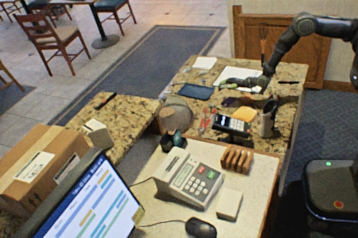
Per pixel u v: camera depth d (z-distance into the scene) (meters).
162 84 3.183
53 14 5.320
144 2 5.369
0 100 3.516
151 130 1.241
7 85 3.378
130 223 0.824
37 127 0.919
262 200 0.929
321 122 2.363
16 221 0.816
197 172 0.991
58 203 0.616
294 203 1.871
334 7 2.178
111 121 1.087
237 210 0.898
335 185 1.651
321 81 2.554
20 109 3.285
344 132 2.244
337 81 2.569
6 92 3.642
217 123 1.223
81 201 0.667
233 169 1.025
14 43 4.892
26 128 2.989
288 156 2.157
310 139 2.248
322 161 1.789
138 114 1.092
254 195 0.947
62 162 0.816
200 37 3.894
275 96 1.543
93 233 0.705
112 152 0.961
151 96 3.045
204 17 4.380
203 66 1.878
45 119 3.053
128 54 3.870
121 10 5.247
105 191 0.731
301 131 2.326
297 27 1.183
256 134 1.358
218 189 0.988
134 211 0.836
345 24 1.155
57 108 3.173
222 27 4.014
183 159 1.001
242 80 1.419
